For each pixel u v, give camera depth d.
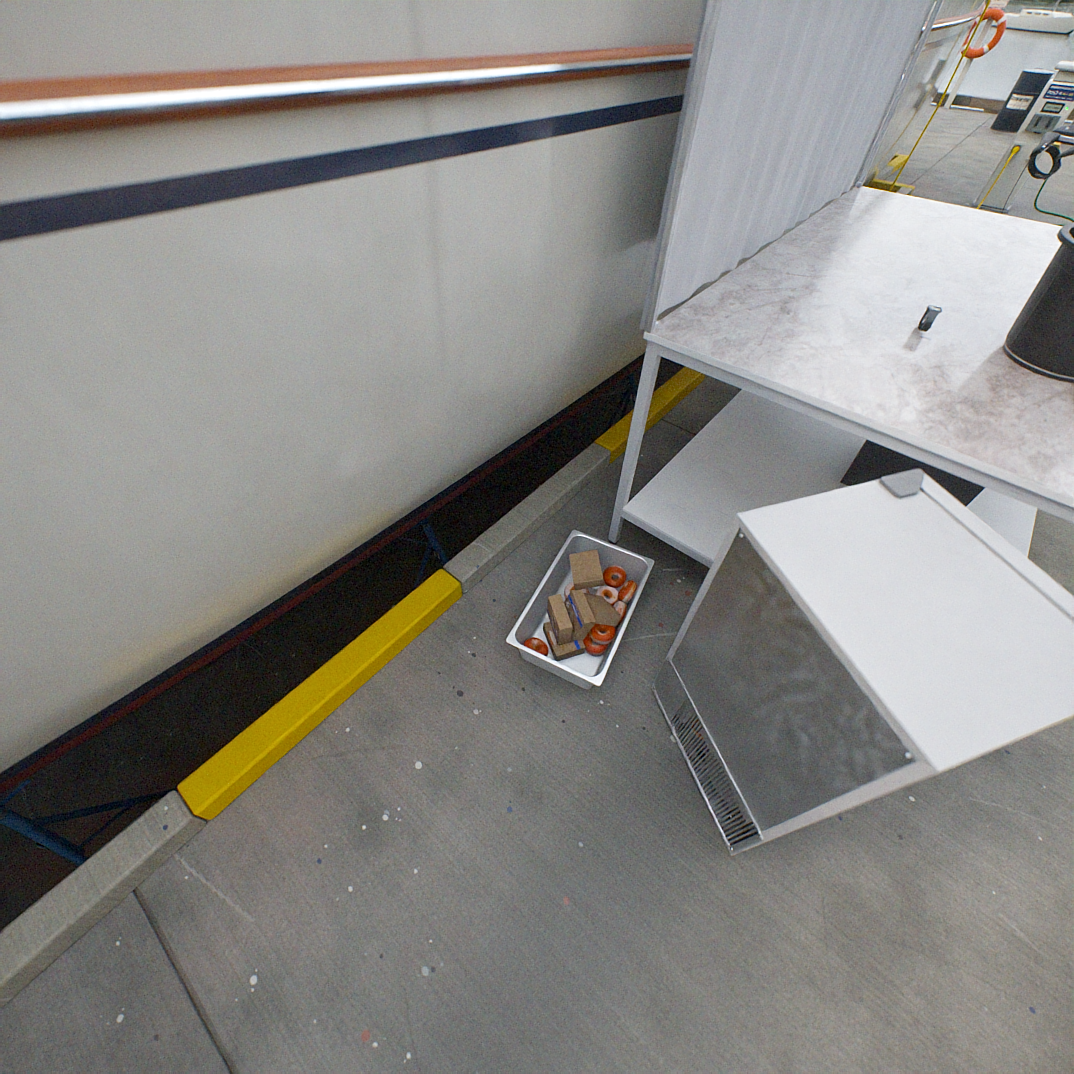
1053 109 4.415
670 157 1.253
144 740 2.902
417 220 0.812
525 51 0.796
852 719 0.750
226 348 0.700
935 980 1.125
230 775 1.297
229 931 1.156
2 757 0.926
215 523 0.871
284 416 0.836
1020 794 1.388
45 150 0.477
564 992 1.099
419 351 0.980
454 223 0.869
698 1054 1.040
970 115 8.649
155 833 1.207
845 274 1.561
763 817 1.068
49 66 0.452
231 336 0.695
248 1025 1.054
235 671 3.197
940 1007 1.095
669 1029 1.064
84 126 0.472
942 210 2.027
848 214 1.964
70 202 0.508
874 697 0.700
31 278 0.517
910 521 0.915
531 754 1.433
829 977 1.125
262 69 0.555
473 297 1.005
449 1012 1.074
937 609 0.788
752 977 1.122
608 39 0.908
